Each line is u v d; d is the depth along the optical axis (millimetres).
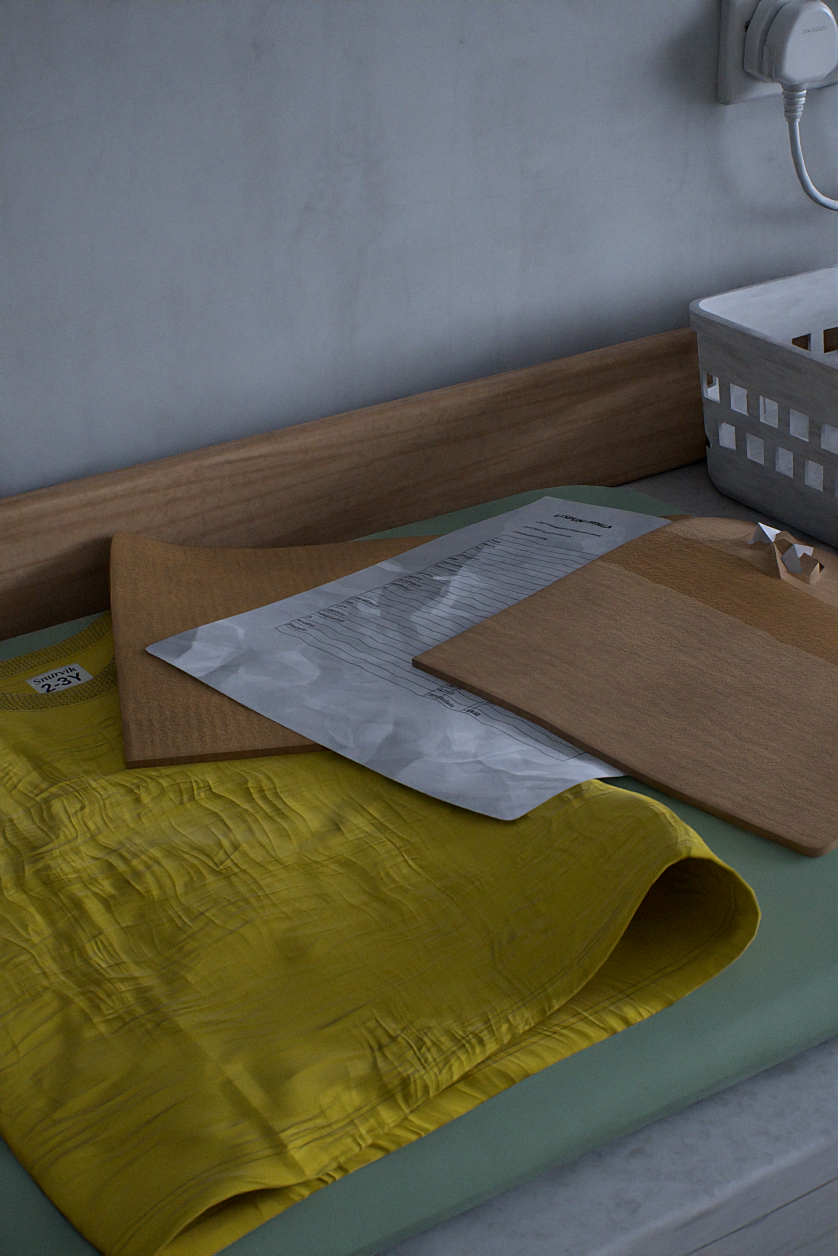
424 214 1209
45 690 1012
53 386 1120
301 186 1159
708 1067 788
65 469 1141
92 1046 775
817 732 961
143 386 1149
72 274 1104
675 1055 784
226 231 1144
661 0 1247
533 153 1235
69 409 1130
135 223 1113
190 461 1134
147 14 1077
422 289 1226
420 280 1223
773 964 822
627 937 831
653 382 1289
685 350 1294
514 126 1221
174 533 1141
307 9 1124
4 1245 693
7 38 1042
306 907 849
